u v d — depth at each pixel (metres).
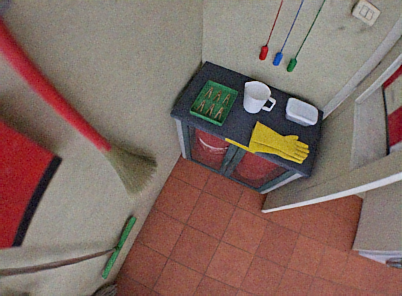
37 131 0.317
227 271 1.329
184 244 1.392
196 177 1.570
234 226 1.447
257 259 1.361
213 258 1.361
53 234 0.468
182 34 0.701
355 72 0.650
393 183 1.204
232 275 1.318
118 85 0.511
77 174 0.501
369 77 0.606
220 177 1.576
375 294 1.179
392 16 0.331
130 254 1.348
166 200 1.501
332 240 1.403
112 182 0.726
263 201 1.516
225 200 1.514
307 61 0.747
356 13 0.413
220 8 0.703
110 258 0.949
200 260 1.354
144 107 0.717
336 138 0.771
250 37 0.781
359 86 0.682
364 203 1.476
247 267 1.340
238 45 0.853
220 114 0.904
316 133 0.905
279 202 1.172
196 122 0.902
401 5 0.249
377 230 1.158
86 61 0.361
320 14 0.527
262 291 1.273
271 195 1.408
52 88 0.267
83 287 0.775
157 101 0.797
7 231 0.251
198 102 0.937
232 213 1.481
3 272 0.238
